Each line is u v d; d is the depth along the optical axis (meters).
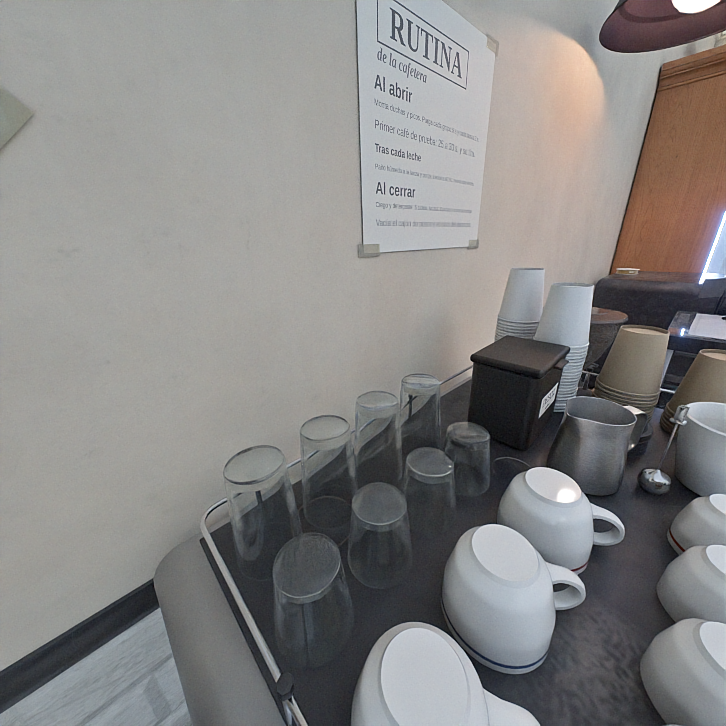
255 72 0.313
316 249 0.412
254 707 0.202
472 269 0.697
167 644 0.410
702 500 0.278
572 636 0.228
